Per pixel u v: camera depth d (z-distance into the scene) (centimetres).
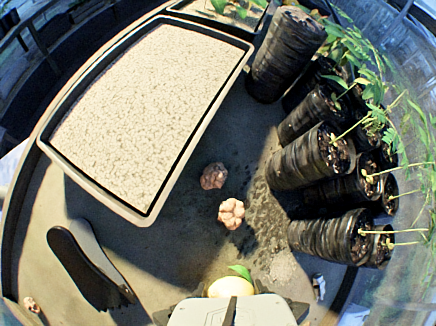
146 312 18.7
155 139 22.7
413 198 145.1
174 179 19.9
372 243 13.5
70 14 89.0
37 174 21.9
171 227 24.1
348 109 19.8
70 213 21.6
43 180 22.0
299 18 16.0
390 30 30.4
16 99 99.0
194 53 28.9
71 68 119.0
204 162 28.0
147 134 22.7
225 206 22.8
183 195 26.0
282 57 21.4
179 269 22.2
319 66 20.9
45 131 19.1
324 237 16.8
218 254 23.8
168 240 23.4
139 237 22.9
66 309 15.1
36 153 21.7
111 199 18.7
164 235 23.6
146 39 28.9
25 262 15.5
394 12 25.6
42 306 12.8
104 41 134.6
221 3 28.9
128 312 18.1
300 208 27.6
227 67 28.6
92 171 20.1
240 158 29.0
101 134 21.7
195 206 25.6
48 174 22.6
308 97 21.1
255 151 29.8
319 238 17.6
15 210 17.4
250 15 38.0
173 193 25.6
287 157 21.2
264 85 28.0
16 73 69.5
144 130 22.9
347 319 54.7
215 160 28.4
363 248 13.6
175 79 26.2
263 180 28.2
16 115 94.8
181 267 22.3
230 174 28.0
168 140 22.9
